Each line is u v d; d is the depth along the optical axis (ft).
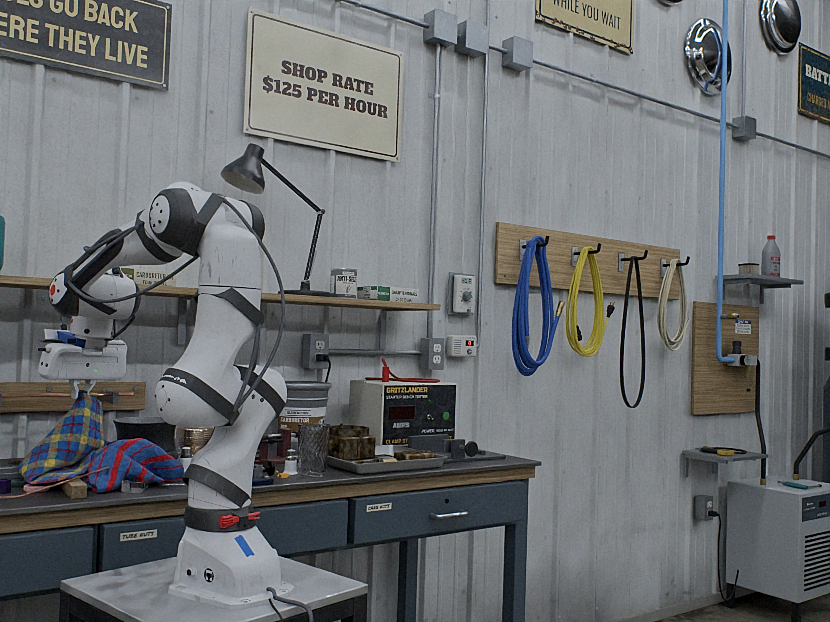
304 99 8.559
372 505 6.527
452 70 9.871
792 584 11.932
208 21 7.939
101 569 5.285
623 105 11.796
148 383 7.619
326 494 6.334
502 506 7.376
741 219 13.604
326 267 8.718
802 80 14.703
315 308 8.700
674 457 12.446
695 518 12.611
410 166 9.477
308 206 8.651
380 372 9.123
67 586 4.516
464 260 9.949
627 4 11.760
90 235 7.310
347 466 6.684
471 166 10.039
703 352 12.716
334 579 4.762
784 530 12.071
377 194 9.194
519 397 10.438
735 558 12.700
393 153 9.242
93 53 7.276
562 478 10.961
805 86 14.765
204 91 7.908
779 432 14.261
